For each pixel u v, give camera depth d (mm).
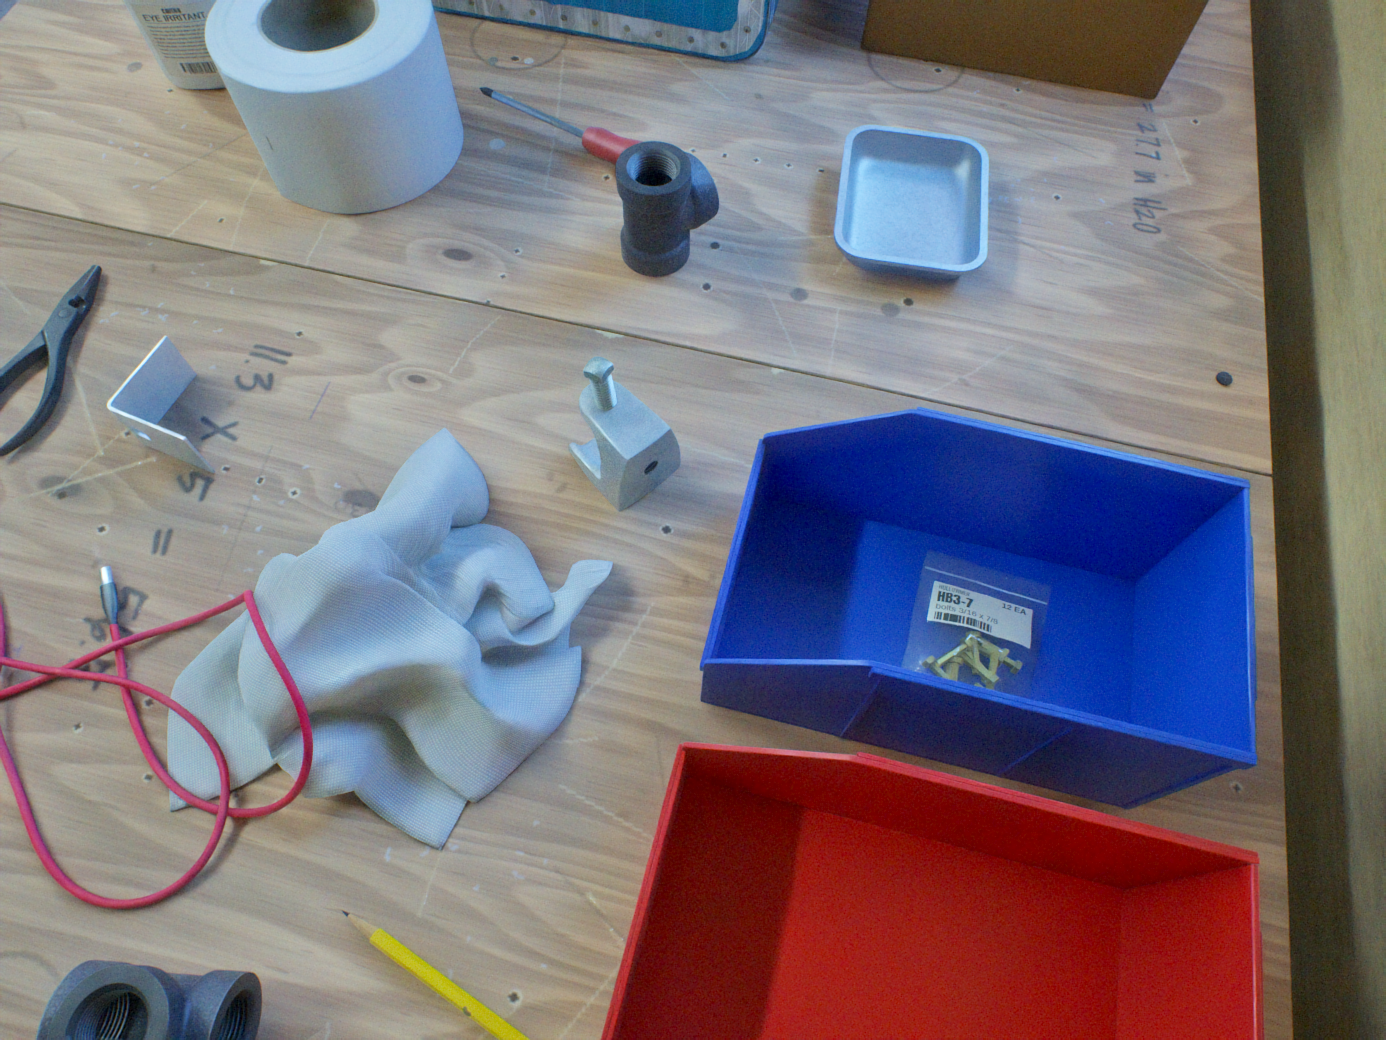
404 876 462
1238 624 408
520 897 458
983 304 635
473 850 468
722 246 656
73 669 504
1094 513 484
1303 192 773
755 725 499
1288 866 583
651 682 510
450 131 669
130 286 634
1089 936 449
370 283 637
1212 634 429
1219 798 484
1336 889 534
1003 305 635
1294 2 879
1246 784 487
